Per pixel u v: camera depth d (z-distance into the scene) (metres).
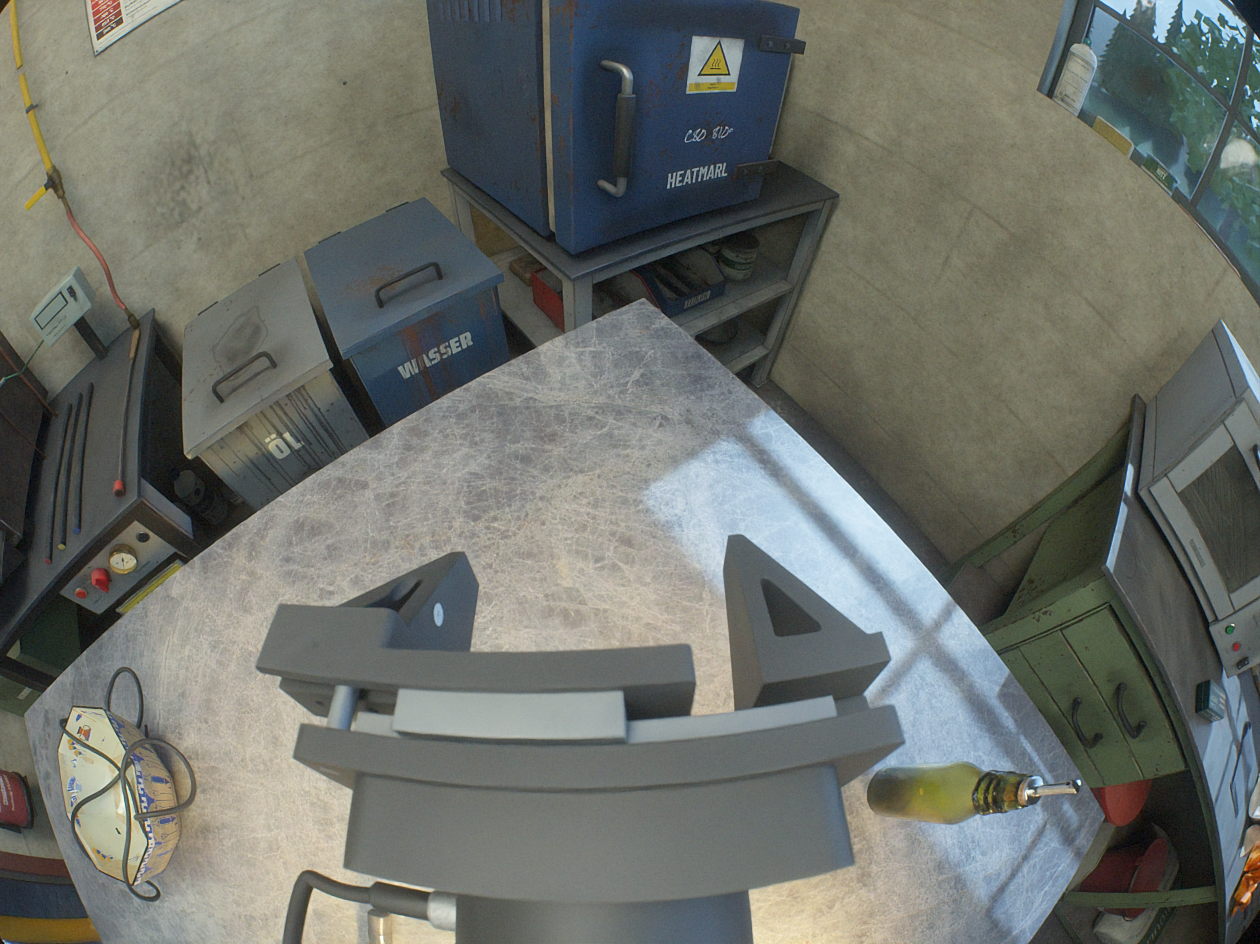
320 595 0.503
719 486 0.607
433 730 0.069
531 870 0.053
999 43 0.452
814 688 0.100
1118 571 0.390
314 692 0.081
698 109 0.637
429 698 0.074
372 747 0.064
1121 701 0.395
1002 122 0.580
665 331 0.747
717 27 0.510
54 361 0.537
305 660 0.076
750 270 1.266
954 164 0.745
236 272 0.841
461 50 0.627
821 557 0.562
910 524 1.431
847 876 0.361
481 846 0.056
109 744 0.305
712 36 0.522
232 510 1.102
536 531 0.565
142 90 0.349
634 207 0.745
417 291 0.777
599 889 0.051
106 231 0.496
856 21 0.671
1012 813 0.372
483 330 0.897
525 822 0.059
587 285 0.811
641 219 0.776
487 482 0.595
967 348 0.988
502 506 0.579
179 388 0.907
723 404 0.676
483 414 0.648
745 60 0.588
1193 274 0.359
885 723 0.062
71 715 0.254
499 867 0.053
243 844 0.325
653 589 0.535
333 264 0.832
